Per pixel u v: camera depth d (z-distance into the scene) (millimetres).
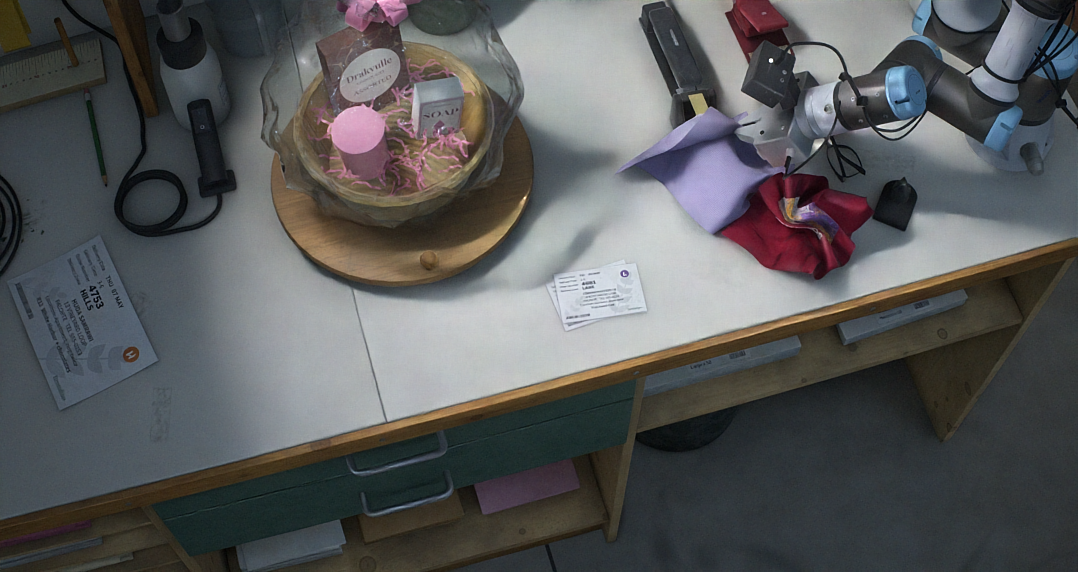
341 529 2269
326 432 1605
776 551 2453
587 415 1838
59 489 1560
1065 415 2588
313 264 1712
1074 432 2570
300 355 1652
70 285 1691
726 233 1730
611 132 1815
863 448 2551
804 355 2064
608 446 1965
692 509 2490
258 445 1595
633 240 1736
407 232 1702
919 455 2546
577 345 1665
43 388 1622
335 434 1604
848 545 2459
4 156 1786
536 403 1663
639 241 1736
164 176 1759
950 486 2516
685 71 1797
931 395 2547
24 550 1760
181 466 1579
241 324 1670
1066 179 1796
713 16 1914
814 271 1700
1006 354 2214
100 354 1645
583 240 1735
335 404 1622
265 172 1777
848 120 1595
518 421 1786
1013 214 1767
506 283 1704
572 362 1654
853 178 1788
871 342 2076
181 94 1727
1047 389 2614
